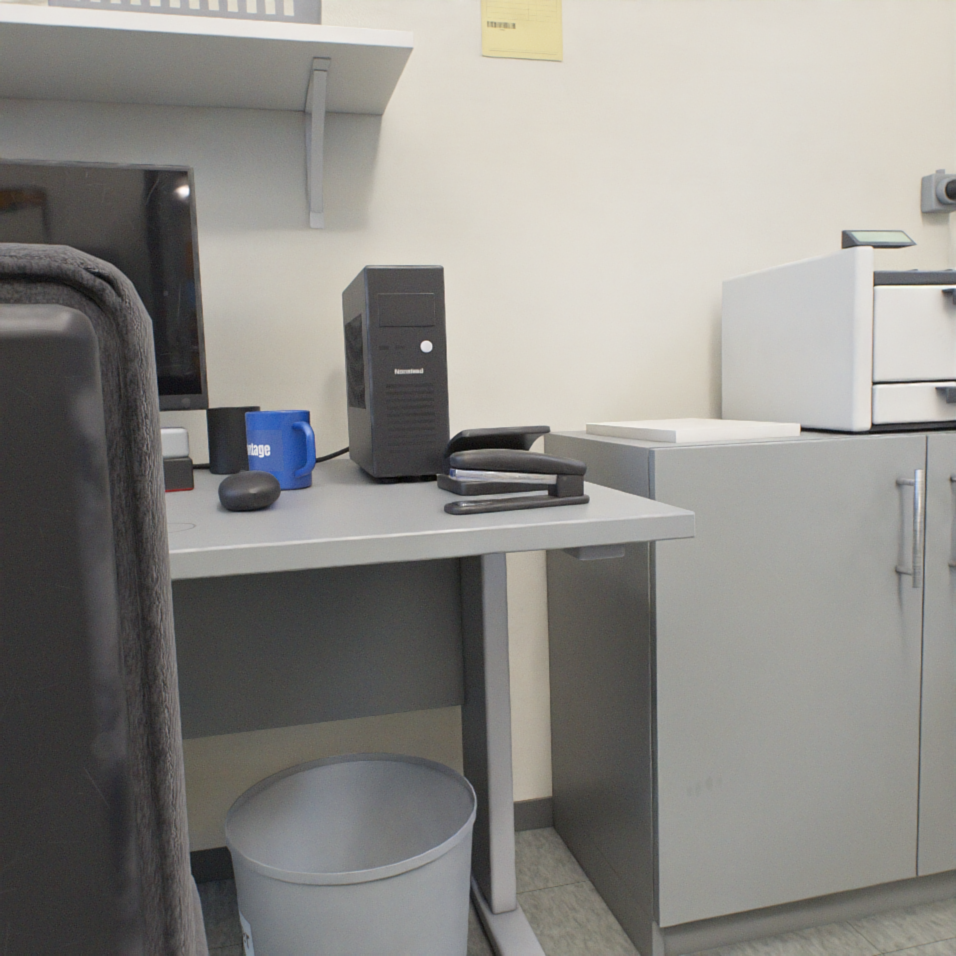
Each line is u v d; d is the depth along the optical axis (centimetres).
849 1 166.7
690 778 121.3
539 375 158.5
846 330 125.8
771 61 163.9
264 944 95.7
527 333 157.2
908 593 127.4
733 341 156.7
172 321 118.3
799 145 167.0
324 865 118.6
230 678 133.8
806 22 164.9
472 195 152.3
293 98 136.9
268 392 147.0
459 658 142.7
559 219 156.6
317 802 118.1
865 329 124.0
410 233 150.3
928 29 171.5
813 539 122.5
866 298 123.5
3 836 23.0
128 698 26.4
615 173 158.4
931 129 173.9
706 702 120.7
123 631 26.0
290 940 93.4
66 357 21.6
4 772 22.7
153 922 28.0
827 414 131.2
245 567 70.1
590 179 157.4
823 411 132.1
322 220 145.8
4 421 21.3
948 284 127.5
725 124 162.8
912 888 138.4
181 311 118.6
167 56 118.2
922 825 132.1
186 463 109.1
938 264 177.3
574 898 144.0
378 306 105.7
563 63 154.1
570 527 76.8
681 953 128.9
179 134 139.7
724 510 118.5
